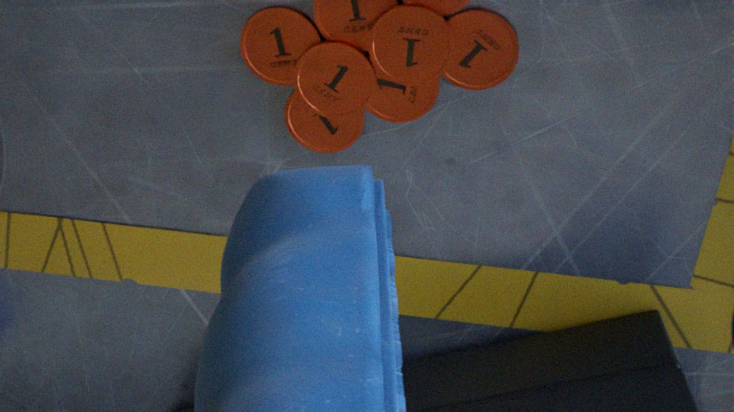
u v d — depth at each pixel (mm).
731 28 201
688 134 215
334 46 211
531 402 226
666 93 211
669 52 206
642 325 236
